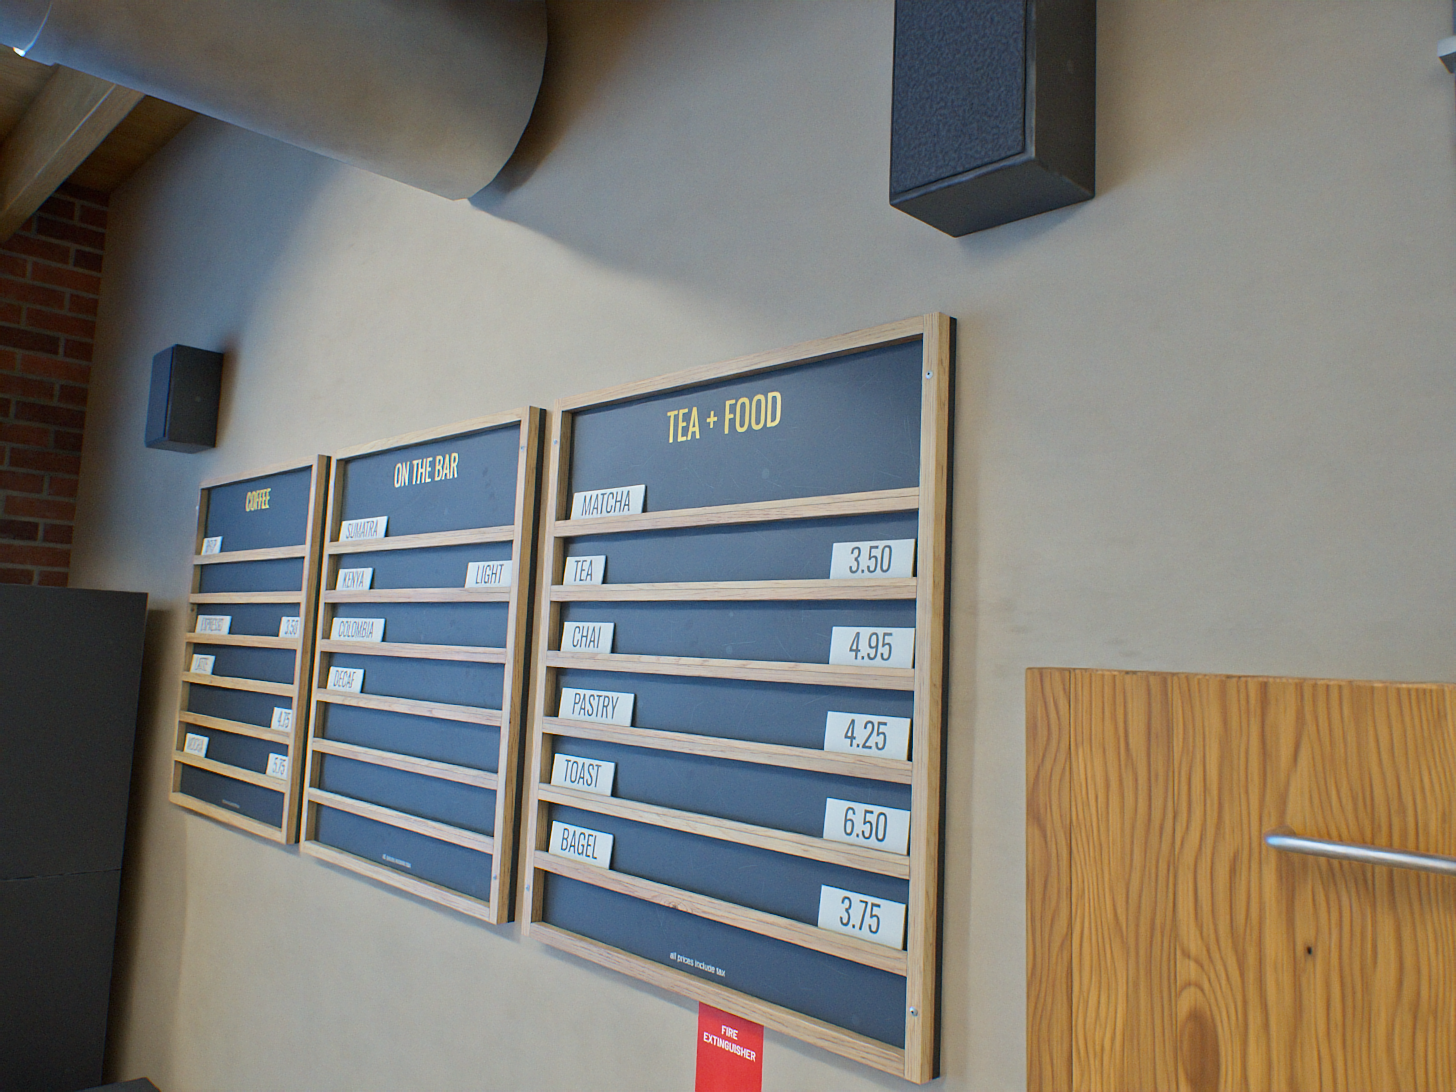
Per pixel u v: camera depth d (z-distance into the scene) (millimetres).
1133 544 919
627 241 1470
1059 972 804
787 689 1162
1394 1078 648
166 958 2395
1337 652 799
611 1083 1313
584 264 1536
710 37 1390
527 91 1568
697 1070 1213
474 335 1731
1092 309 969
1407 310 789
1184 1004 738
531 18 1561
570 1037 1377
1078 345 975
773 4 1312
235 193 2602
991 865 981
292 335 2259
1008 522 1007
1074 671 814
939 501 1036
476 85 1521
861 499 1095
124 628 2508
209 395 2504
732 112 1344
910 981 993
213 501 2451
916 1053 981
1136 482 923
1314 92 852
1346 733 680
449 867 1596
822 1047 1057
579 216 1557
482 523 1632
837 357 1162
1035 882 823
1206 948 731
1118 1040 769
